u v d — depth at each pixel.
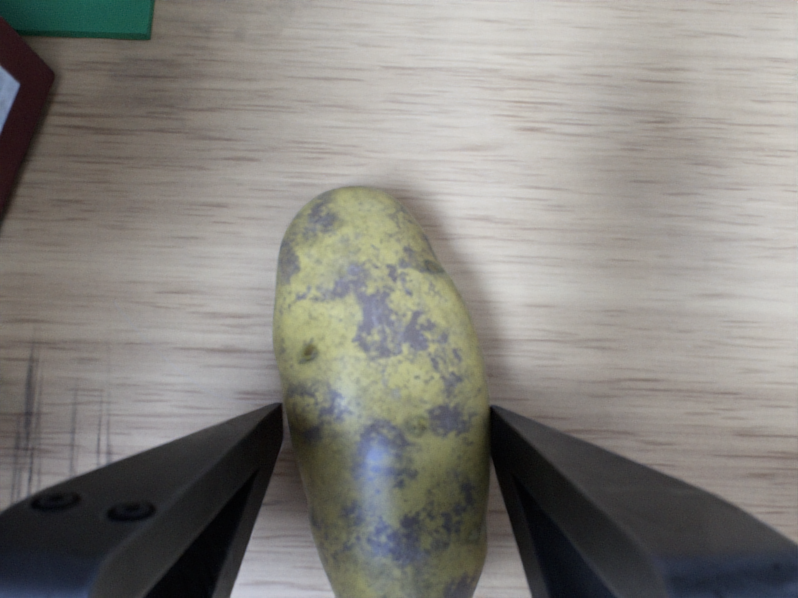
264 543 0.149
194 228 0.166
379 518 0.118
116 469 0.094
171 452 0.103
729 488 0.156
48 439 0.152
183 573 0.106
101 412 0.154
